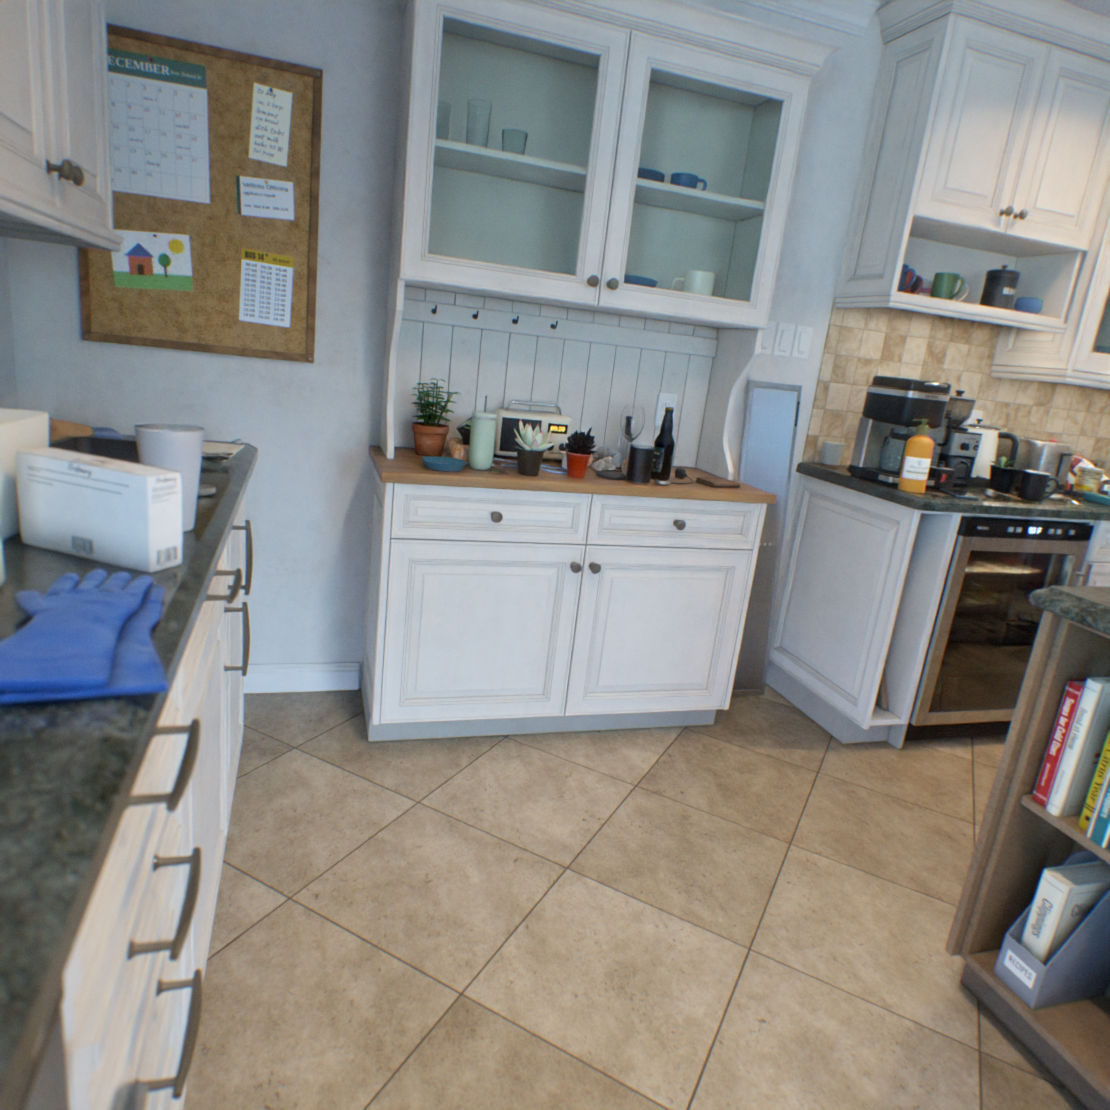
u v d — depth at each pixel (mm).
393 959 1551
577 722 2555
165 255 2146
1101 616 1292
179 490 944
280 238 2219
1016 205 2586
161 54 2018
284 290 2259
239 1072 1283
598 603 2369
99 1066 654
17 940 389
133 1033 746
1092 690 1364
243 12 2053
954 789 2476
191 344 2221
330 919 1636
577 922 1709
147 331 2186
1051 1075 1460
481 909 1715
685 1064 1394
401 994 1471
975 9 2327
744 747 2592
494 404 2535
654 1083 1350
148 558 920
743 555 2477
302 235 2234
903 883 1976
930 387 2496
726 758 2504
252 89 2098
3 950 380
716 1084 1362
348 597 2587
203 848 1298
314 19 2104
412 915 1673
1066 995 1478
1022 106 2484
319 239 2259
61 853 454
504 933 1653
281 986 1458
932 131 2414
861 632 2627
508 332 2483
